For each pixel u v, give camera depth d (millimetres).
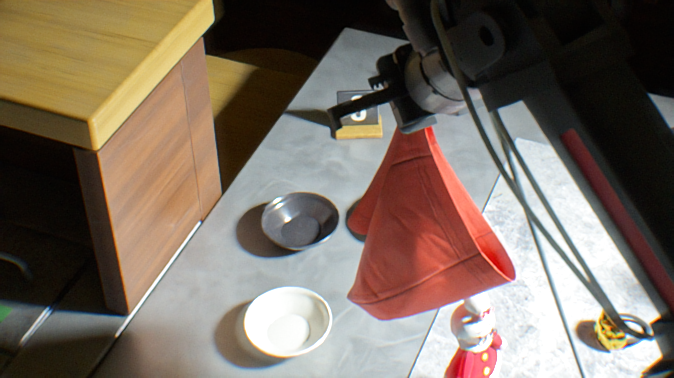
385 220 977
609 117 642
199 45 1238
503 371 1141
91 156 1089
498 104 679
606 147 636
